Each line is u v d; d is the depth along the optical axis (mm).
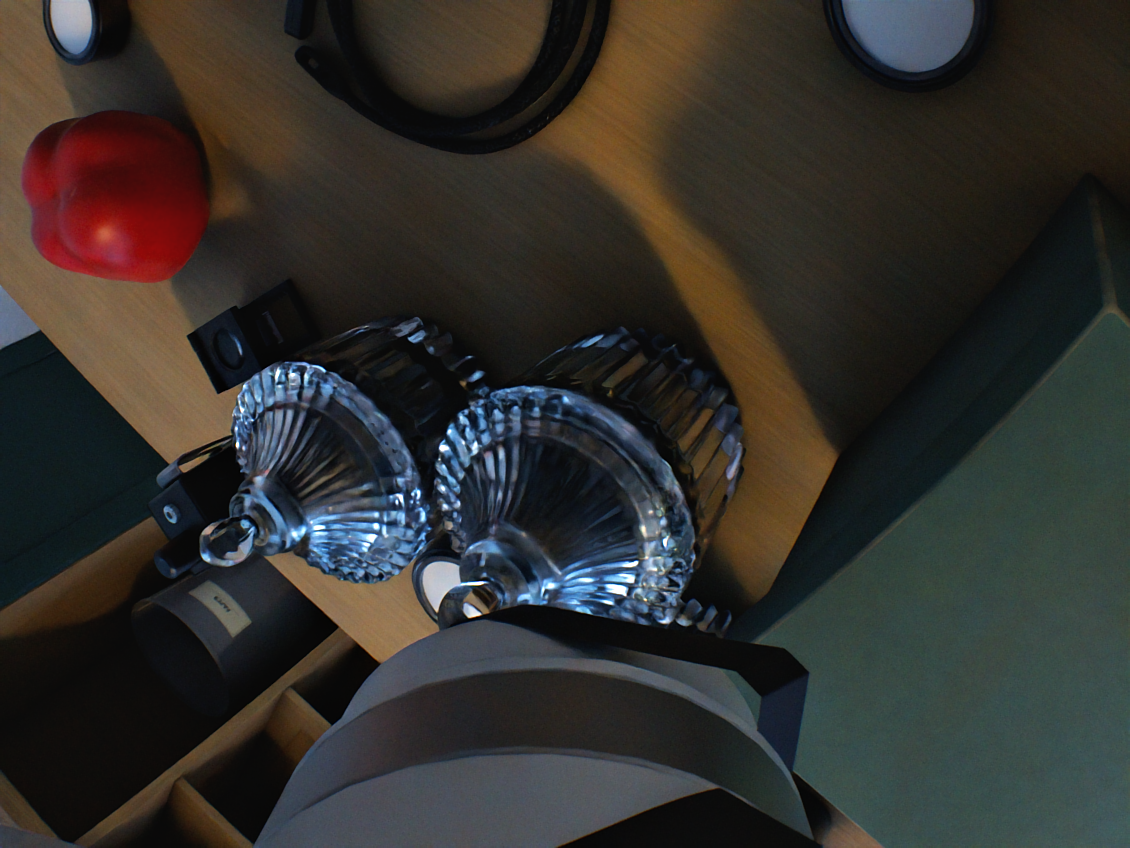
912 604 176
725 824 77
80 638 1798
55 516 1625
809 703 200
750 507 331
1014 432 153
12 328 1853
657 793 85
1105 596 148
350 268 407
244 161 423
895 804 193
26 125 521
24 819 1171
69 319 561
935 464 176
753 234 297
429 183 367
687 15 285
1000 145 239
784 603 205
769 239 294
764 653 121
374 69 363
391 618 475
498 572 267
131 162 394
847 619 187
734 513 335
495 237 358
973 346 229
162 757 1842
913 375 278
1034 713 164
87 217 384
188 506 384
